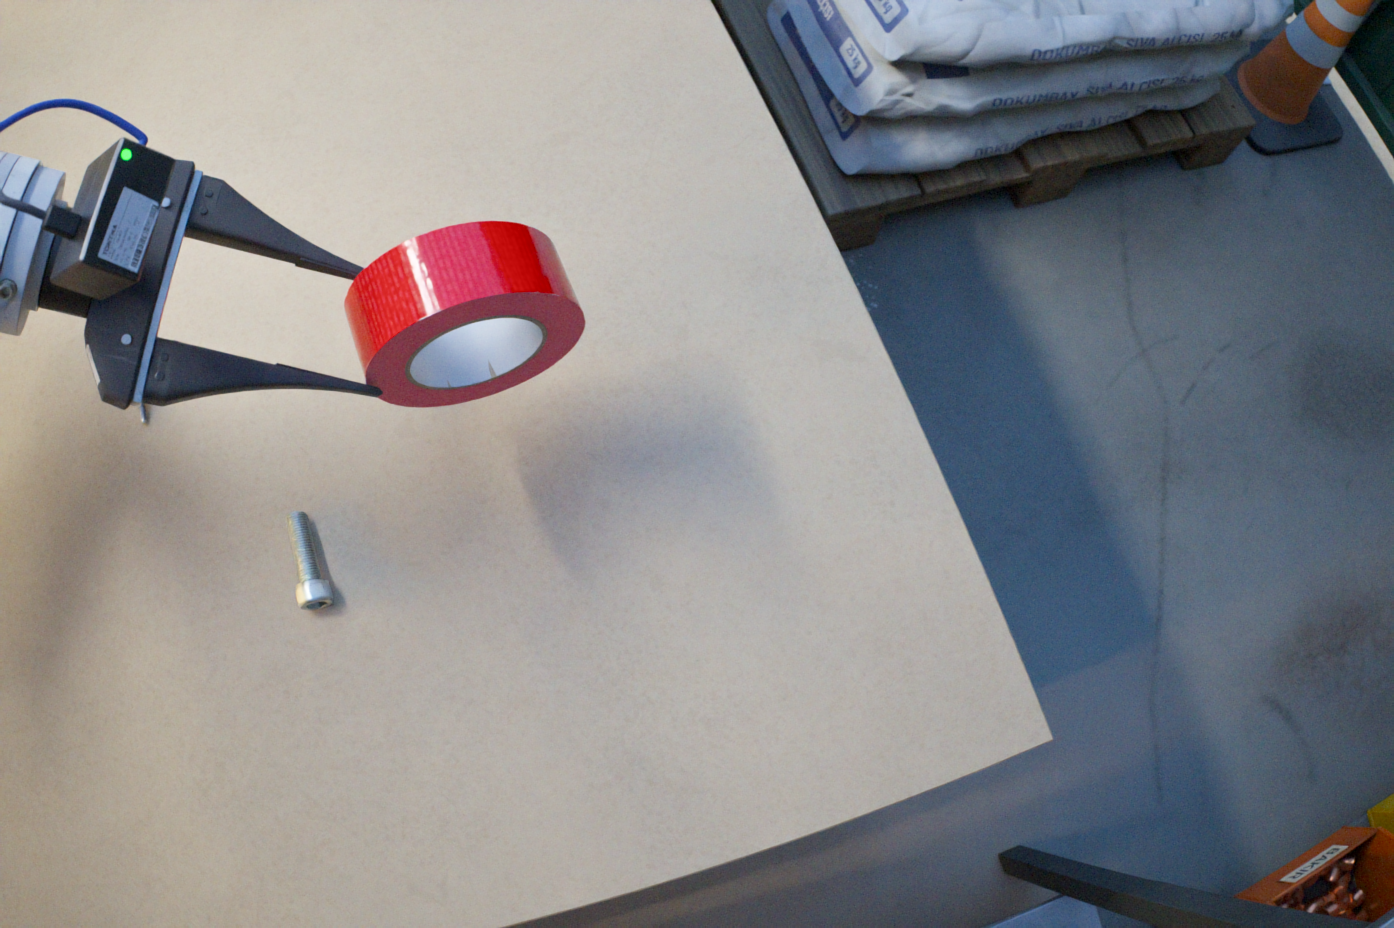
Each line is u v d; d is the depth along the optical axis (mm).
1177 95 1410
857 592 685
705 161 777
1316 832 1307
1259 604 1413
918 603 684
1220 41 1191
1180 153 1621
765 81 1464
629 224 757
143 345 463
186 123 772
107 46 798
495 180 764
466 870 617
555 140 777
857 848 1291
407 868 615
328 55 796
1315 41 1462
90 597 653
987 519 1433
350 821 622
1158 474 1466
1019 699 668
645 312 737
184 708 635
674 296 741
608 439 708
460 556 679
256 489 684
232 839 611
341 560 673
